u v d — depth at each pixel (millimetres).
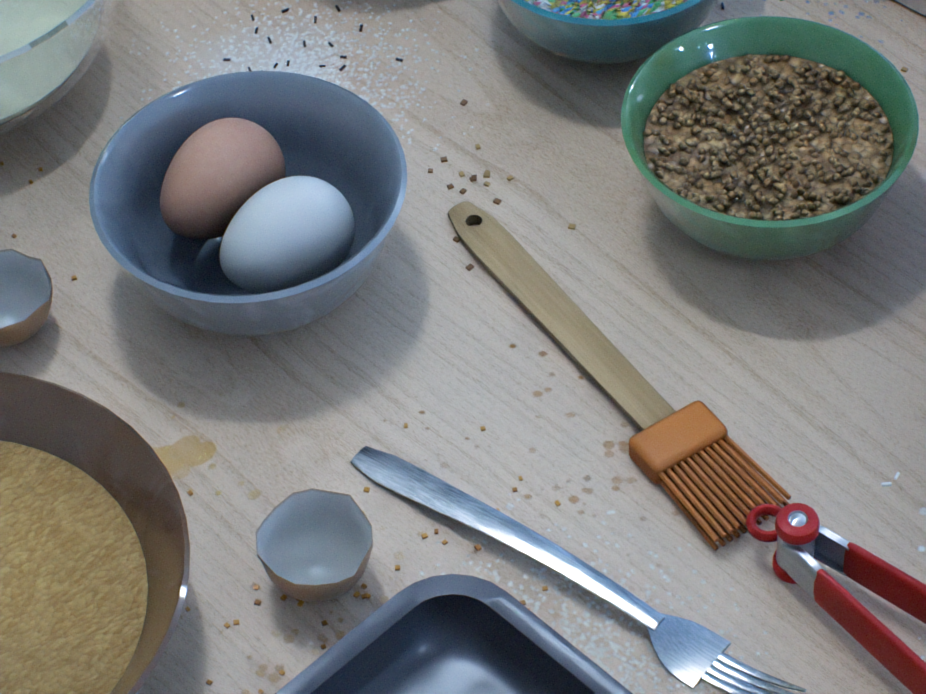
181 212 1088
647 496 1046
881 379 1078
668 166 1100
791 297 1107
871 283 1110
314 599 1003
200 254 1126
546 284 1108
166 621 963
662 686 990
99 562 1003
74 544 1008
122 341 1107
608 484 1050
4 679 971
